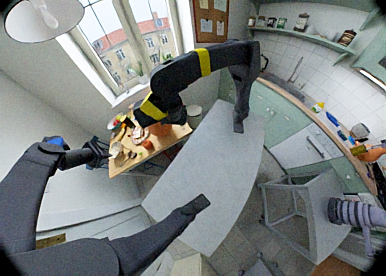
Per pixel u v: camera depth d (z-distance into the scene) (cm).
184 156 41.7
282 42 34.1
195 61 11.0
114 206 41.1
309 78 31.7
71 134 32.4
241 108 33.9
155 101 14.6
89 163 15.2
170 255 35.4
